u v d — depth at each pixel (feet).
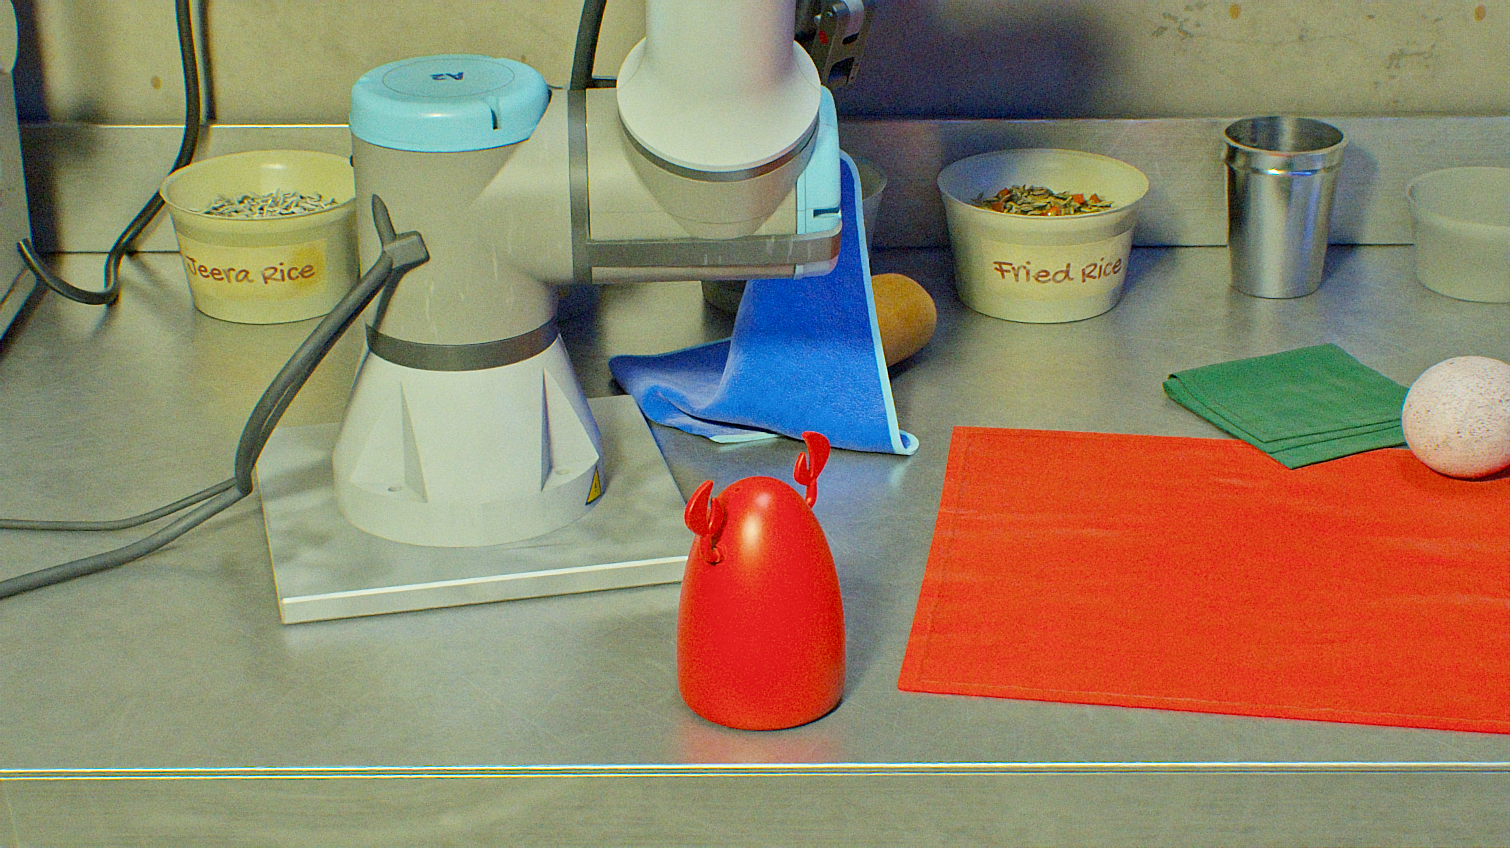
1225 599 4.351
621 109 4.252
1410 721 4.014
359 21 5.616
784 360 4.870
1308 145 5.532
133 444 4.909
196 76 5.490
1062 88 5.662
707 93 4.136
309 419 4.999
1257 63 5.641
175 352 5.281
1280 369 5.108
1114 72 5.649
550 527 4.481
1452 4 5.593
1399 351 5.240
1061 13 5.603
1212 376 5.069
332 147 5.668
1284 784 3.930
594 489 4.555
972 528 4.579
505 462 4.419
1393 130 5.645
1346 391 5.038
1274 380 5.079
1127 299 5.486
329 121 5.664
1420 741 3.971
